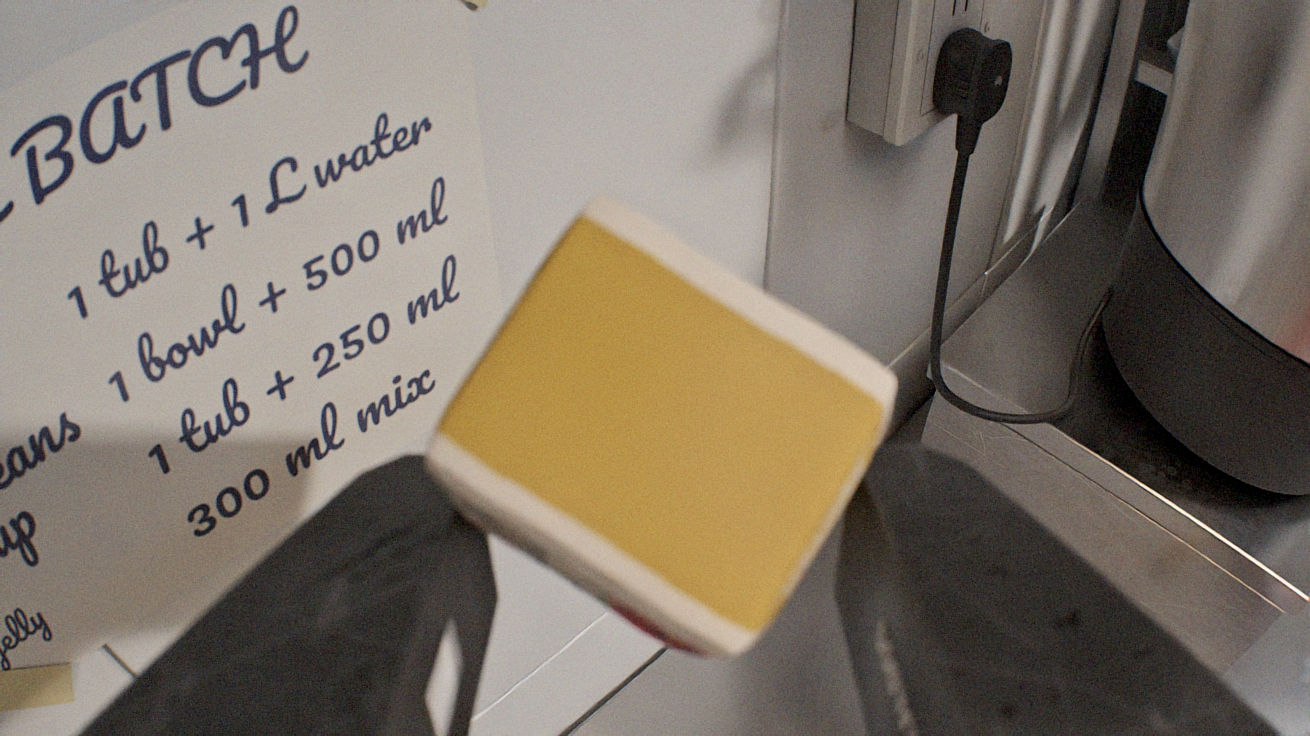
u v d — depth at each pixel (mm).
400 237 207
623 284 82
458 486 80
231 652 69
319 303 197
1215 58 317
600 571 78
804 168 341
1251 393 356
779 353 82
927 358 601
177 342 169
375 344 218
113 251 145
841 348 82
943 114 347
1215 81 321
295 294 190
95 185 135
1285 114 279
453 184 211
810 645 486
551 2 204
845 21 309
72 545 164
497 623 339
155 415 172
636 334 81
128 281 151
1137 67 616
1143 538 424
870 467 100
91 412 156
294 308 192
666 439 80
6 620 153
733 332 82
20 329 133
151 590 191
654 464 79
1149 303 415
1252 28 281
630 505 78
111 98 128
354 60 170
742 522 79
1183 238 374
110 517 172
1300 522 377
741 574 78
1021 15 442
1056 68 533
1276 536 372
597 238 83
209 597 211
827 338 83
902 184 422
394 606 77
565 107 228
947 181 468
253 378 191
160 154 144
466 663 93
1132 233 444
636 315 82
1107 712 60
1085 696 63
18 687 160
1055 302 530
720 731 445
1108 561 454
